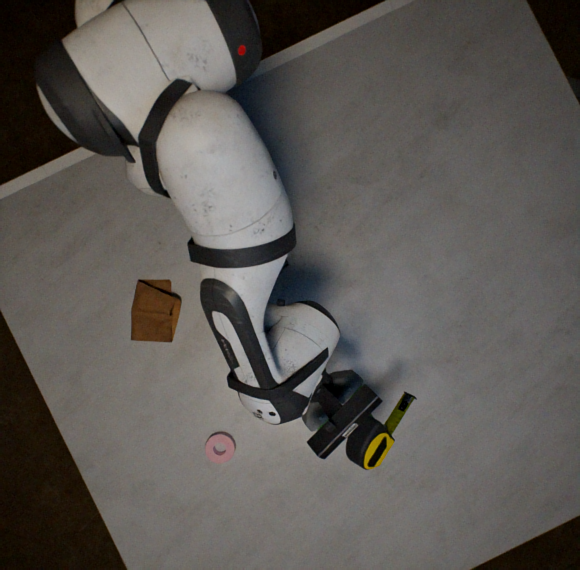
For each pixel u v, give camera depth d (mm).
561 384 1074
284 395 559
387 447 821
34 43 1845
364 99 1088
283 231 467
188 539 1068
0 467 1813
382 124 1086
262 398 556
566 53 1843
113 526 1069
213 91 402
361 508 1069
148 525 1069
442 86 1088
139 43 386
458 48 1090
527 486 1070
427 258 1080
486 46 1090
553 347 1076
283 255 473
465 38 1090
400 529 1068
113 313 1078
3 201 1084
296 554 1067
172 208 1083
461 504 1069
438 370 1075
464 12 1091
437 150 1085
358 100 1088
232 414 1074
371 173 1084
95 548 1806
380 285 1079
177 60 398
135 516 1069
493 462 1071
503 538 1067
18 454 1814
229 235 436
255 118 1087
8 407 1817
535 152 1085
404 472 1071
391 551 1067
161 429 1073
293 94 1088
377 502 1069
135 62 389
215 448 1070
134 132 410
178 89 393
